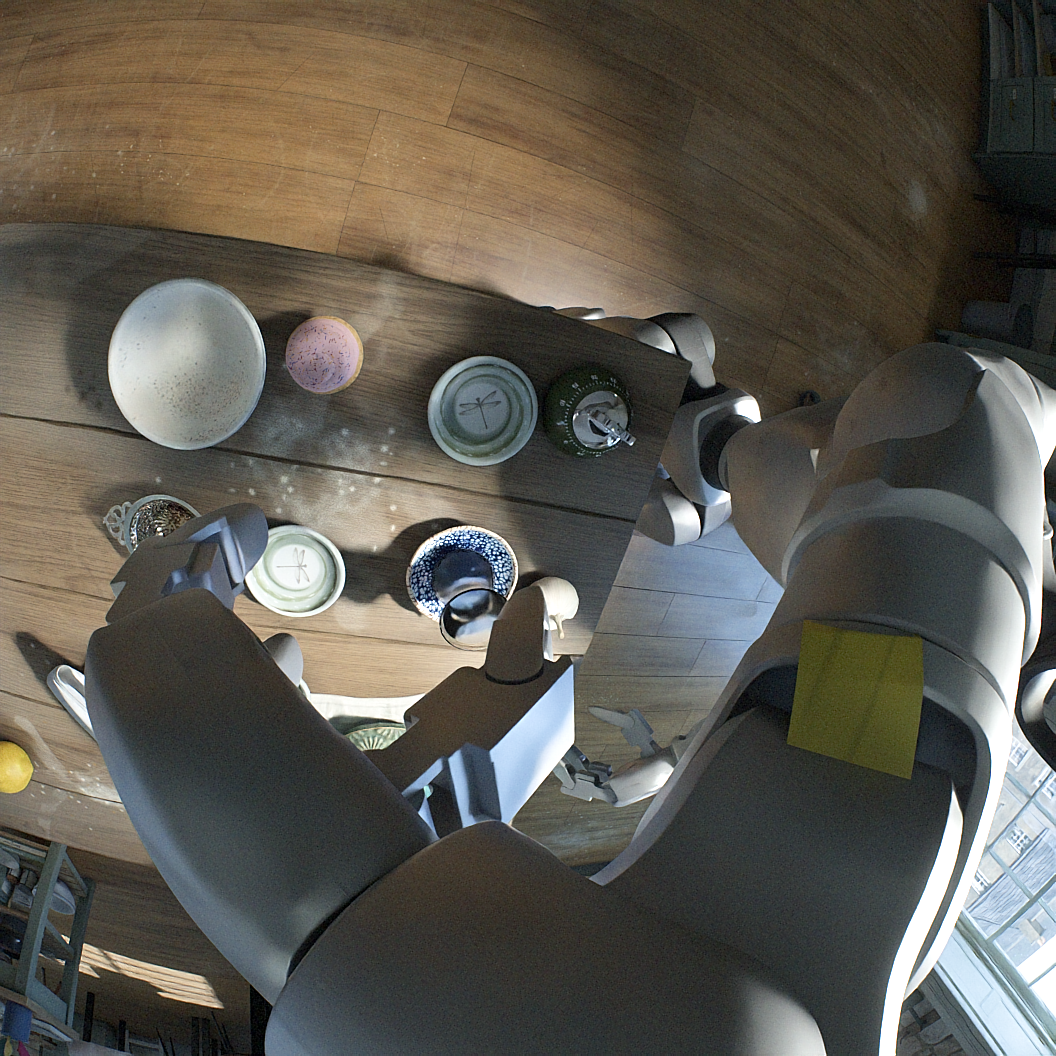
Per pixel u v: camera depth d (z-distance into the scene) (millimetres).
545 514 514
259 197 911
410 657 542
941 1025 1128
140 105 714
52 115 625
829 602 83
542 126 1000
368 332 399
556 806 2037
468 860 54
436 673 561
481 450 455
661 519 704
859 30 984
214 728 64
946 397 111
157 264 323
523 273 1145
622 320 621
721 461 545
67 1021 875
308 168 914
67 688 356
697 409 563
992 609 68
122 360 297
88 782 497
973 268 1492
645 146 1072
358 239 1015
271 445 414
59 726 454
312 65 805
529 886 51
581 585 563
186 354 343
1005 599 70
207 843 52
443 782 109
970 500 75
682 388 496
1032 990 956
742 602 1805
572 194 1089
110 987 2166
